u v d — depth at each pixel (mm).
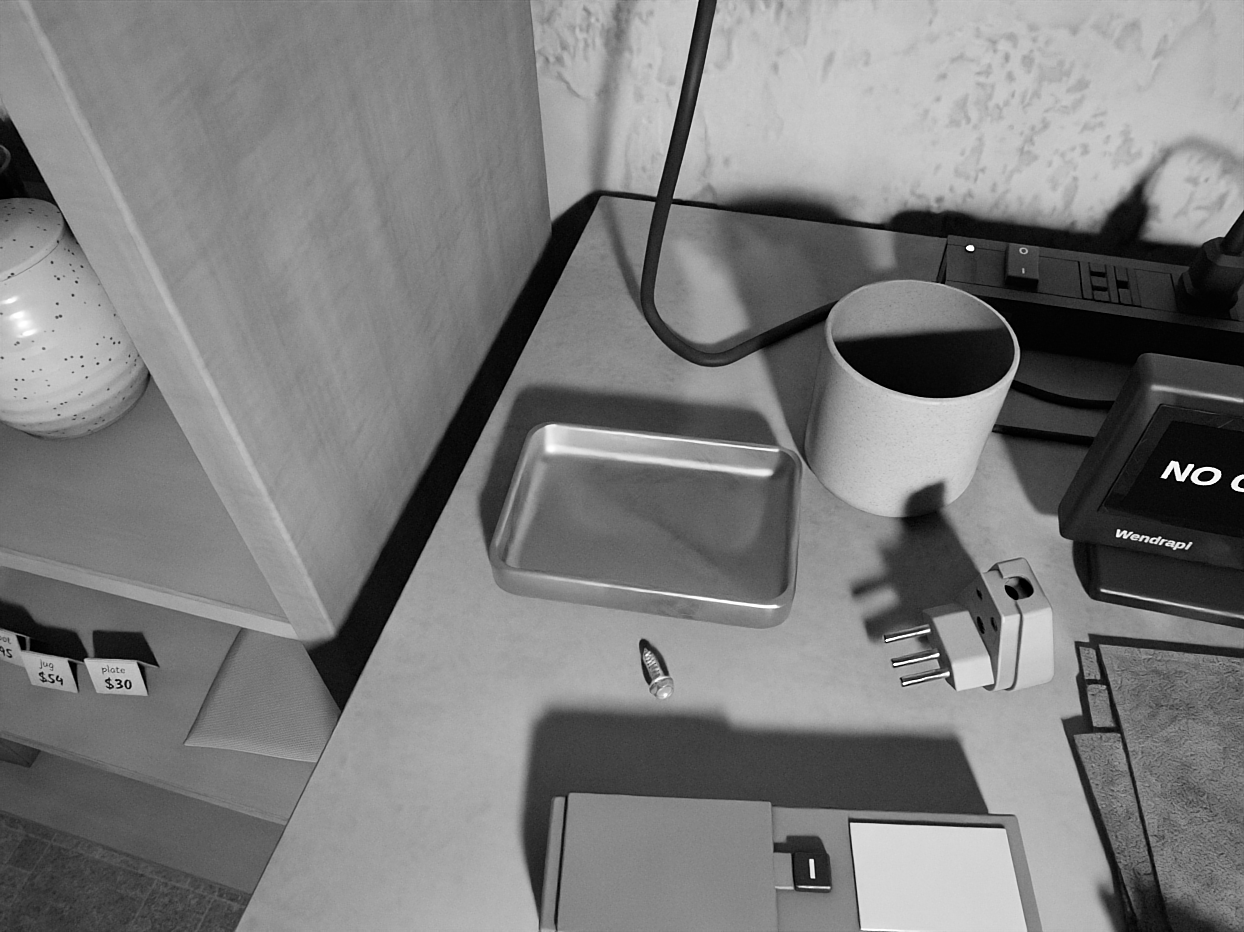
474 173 480
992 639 328
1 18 211
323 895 313
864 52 508
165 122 257
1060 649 366
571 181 625
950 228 573
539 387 480
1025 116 509
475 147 475
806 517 416
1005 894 283
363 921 307
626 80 560
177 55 257
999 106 509
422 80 404
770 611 362
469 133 464
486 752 346
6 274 445
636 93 564
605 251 559
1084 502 369
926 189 559
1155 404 324
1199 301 447
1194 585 371
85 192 247
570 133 598
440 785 338
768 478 425
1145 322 450
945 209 565
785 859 293
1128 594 371
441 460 508
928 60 502
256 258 311
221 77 276
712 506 417
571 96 578
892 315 416
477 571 403
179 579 455
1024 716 347
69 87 223
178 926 1146
